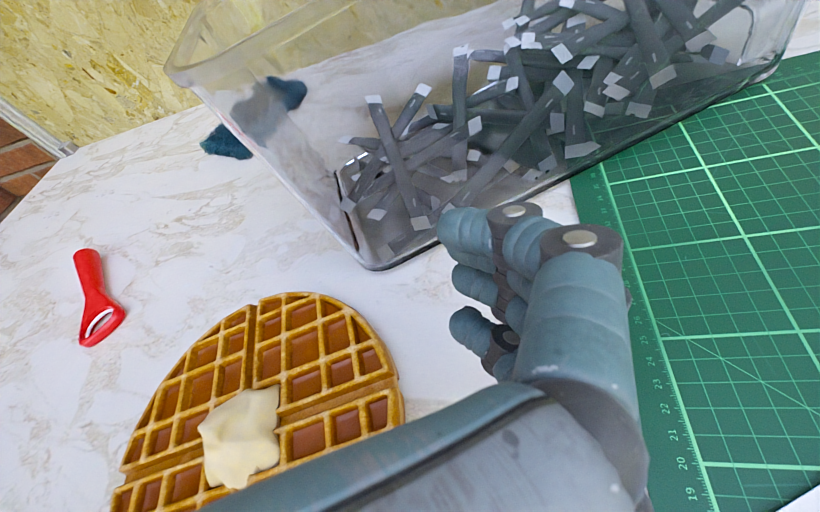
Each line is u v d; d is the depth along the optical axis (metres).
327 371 0.202
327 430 0.181
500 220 0.081
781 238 0.173
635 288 0.183
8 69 0.545
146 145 0.550
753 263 0.171
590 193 0.224
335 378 0.202
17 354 0.348
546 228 0.073
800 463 0.129
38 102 0.589
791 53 0.235
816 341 0.147
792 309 0.155
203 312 0.290
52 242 0.468
